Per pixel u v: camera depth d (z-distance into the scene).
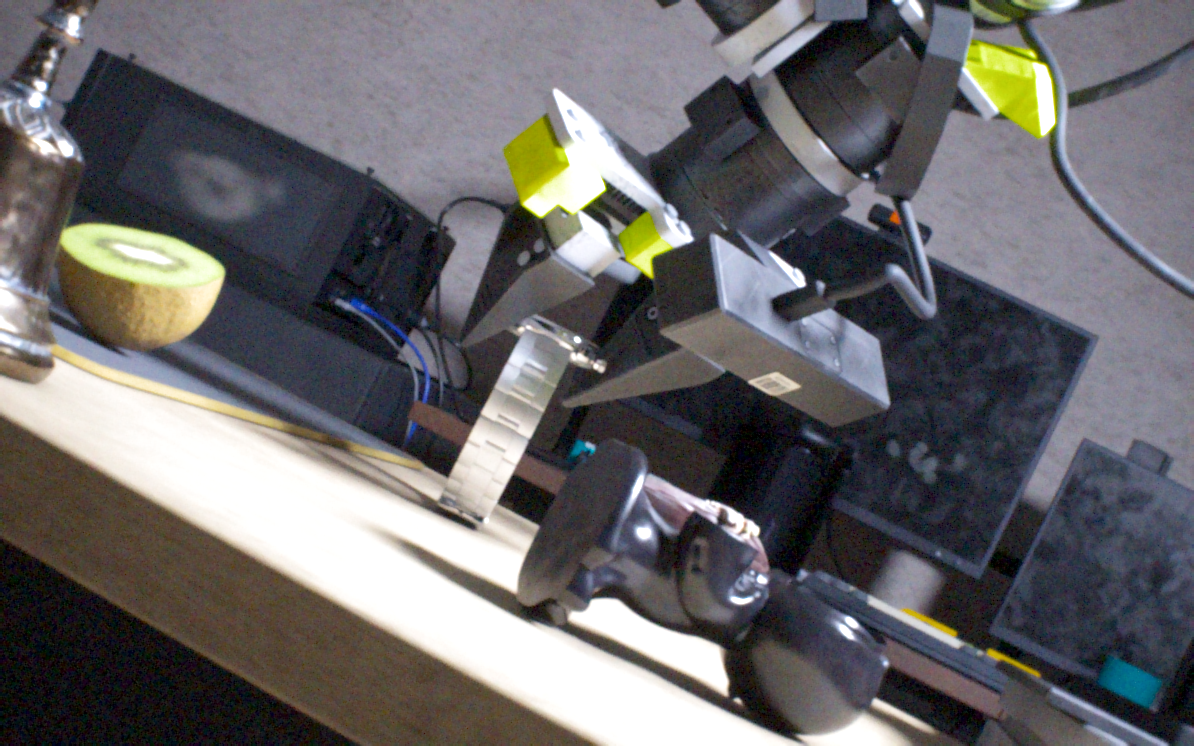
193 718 0.439
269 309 2.493
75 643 0.447
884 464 2.588
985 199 2.984
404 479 0.846
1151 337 2.910
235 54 3.243
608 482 0.545
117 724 0.442
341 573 0.438
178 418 0.602
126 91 2.626
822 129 0.692
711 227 0.711
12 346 0.475
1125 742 0.677
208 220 2.577
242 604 0.403
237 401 0.751
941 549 2.560
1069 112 2.977
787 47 0.682
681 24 3.108
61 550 0.412
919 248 0.719
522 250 0.718
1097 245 2.943
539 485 2.256
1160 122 2.949
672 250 0.660
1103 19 2.985
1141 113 2.956
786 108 0.693
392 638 0.397
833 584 2.272
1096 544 2.571
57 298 0.806
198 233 2.579
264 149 2.574
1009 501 2.551
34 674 0.447
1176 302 2.910
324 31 3.219
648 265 0.712
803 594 0.557
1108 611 2.557
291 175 2.563
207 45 3.255
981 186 2.987
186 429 0.581
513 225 0.723
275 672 0.400
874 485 2.586
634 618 0.723
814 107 0.691
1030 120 0.683
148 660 0.443
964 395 2.579
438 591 0.498
